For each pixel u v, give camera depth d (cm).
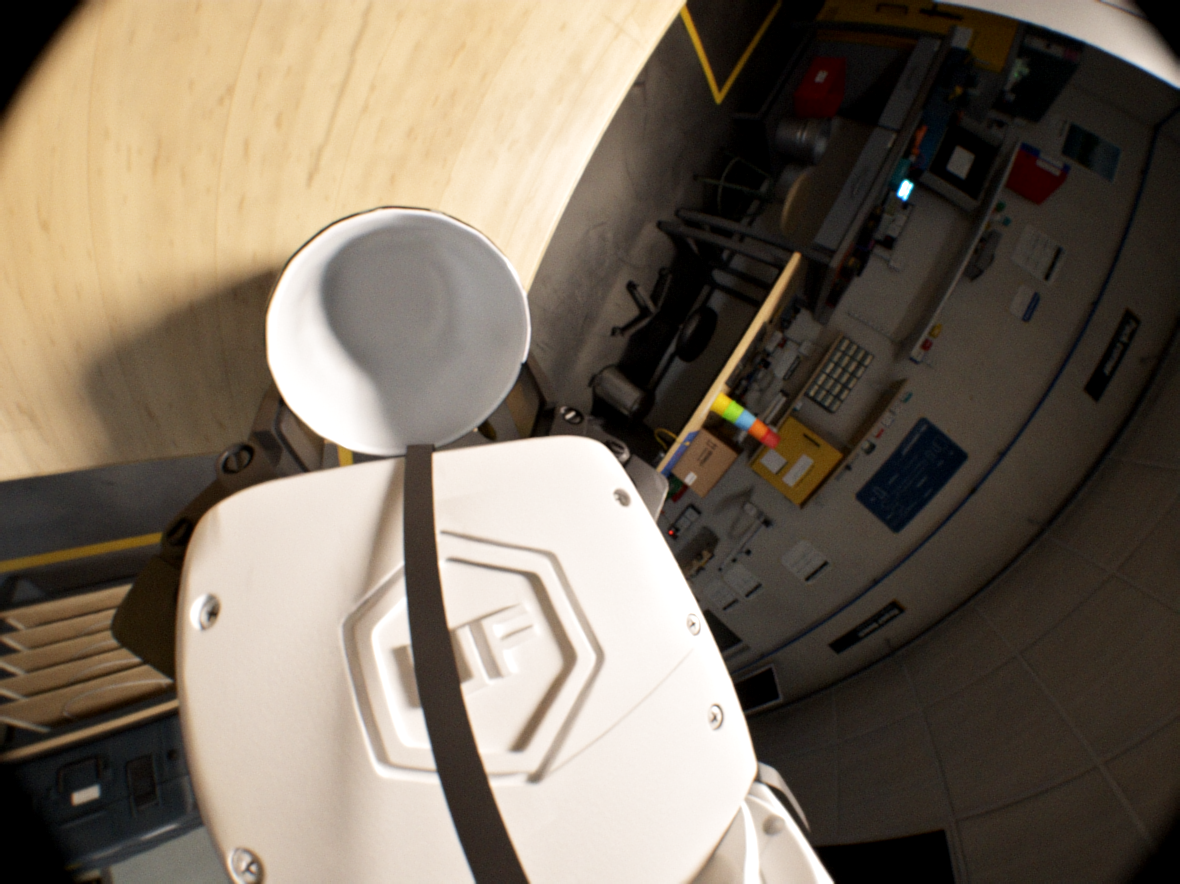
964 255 64.2
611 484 6.6
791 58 58.2
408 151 6.6
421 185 7.9
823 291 98.2
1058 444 51.9
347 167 5.5
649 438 215.8
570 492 5.9
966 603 78.8
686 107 73.2
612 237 105.0
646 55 8.0
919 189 76.9
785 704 147.2
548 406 9.6
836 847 41.9
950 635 82.1
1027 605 49.4
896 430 113.3
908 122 41.5
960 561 89.7
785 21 49.0
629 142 74.9
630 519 6.2
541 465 6.0
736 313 163.0
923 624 100.8
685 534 204.8
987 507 80.5
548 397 9.5
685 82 63.5
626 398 156.2
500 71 6.0
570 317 122.0
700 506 195.3
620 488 6.7
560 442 6.7
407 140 6.2
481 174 9.1
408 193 7.8
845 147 94.3
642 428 210.9
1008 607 58.6
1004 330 66.6
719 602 190.8
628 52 7.5
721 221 103.0
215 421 6.3
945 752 42.5
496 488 5.1
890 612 115.0
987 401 78.4
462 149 7.8
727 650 195.4
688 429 115.9
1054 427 53.2
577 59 6.9
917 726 62.9
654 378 207.1
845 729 97.1
